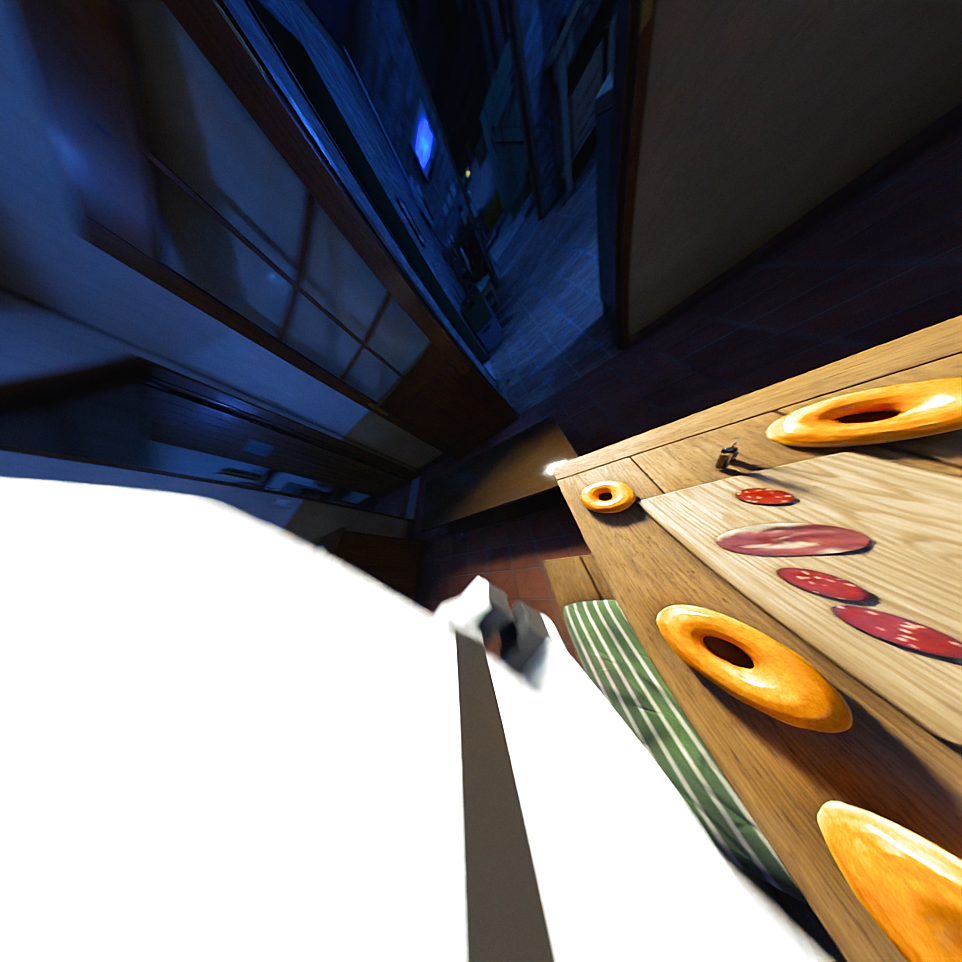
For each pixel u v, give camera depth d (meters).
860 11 1.061
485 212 7.993
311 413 2.022
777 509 0.331
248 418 2.083
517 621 0.080
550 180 4.256
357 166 2.255
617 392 1.496
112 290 1.426
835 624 0.281
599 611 0.592
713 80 1.064
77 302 1.488
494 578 1.370
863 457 0.325
